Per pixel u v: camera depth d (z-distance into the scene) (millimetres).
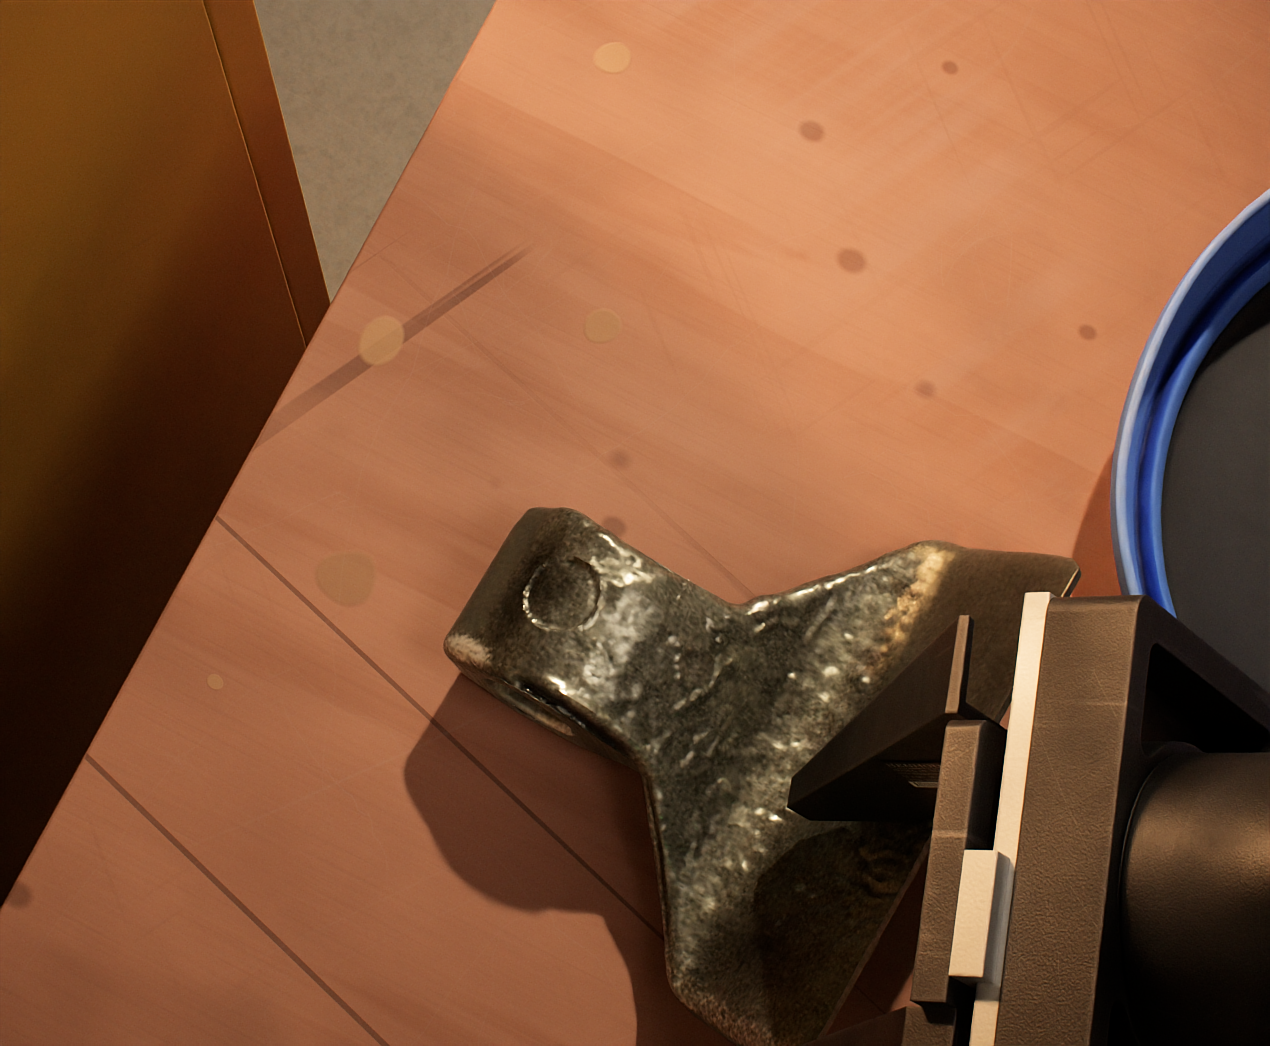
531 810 725
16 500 839
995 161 763
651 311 753
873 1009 716
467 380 749
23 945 717
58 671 980
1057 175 762
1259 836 560
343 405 747
